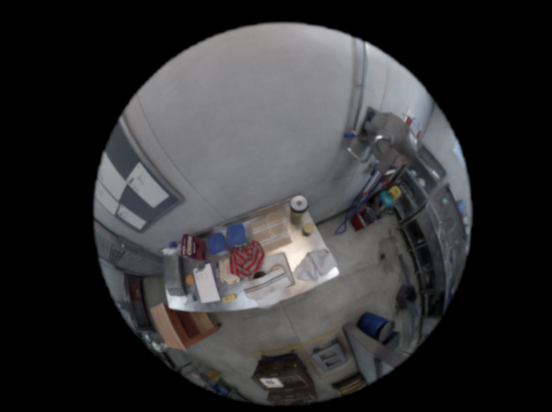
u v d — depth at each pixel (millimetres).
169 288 466
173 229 542
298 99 259
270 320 1054
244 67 104
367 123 361
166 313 344
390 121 226
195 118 188
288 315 1087
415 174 878
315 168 631
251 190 600
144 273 798
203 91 123
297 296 1223
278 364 468
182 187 371
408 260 1110
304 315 1069
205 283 584
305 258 637
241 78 139
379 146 386
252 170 490
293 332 935
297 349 752
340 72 133
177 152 242
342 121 373
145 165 159
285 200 794
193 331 475
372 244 1446
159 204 326
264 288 559
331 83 193
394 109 237
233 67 91
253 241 689
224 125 265
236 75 123
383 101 214
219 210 623
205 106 173
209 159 347
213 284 585
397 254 1248
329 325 930
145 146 118
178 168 293
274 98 239
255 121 299
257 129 330
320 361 485
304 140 439
